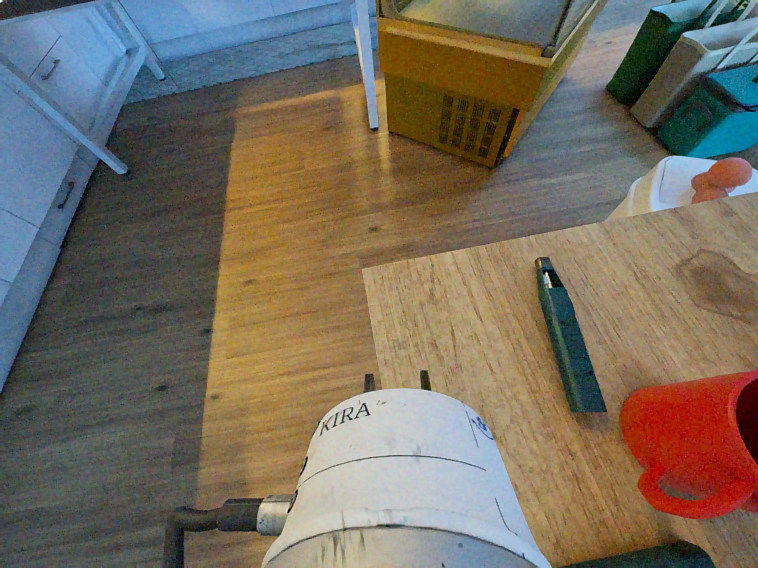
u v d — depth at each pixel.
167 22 2.013
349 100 1.760
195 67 2.162
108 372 1.119
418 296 0.315
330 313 1.128
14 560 0.872
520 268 0.316
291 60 2.047
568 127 1.447
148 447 0.977
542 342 0.278
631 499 0.219
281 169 1.543
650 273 0.297
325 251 1.266
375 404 0.103
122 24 1.815
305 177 1.494
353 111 1.705
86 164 1.677
